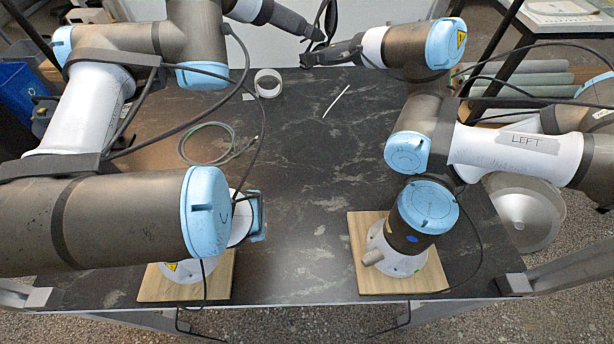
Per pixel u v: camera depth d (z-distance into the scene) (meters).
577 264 0.428
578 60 2.468
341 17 0.875
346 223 0.625
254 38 0.924
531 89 1.807
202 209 0.190
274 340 1.166
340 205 0.654
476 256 0.575
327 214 0.639
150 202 0.181
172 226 0.179
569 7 1.199
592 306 1.234
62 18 3.101
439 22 0.330
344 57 0.414
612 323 1.193
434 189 0.422
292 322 1.207
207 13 0.290
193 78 0.294
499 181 1.575
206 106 0.885
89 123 0.240
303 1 0.833
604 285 1.289
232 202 0.273
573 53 2.541
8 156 1.694
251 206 0.409
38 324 1.212
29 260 0.179
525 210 1.302
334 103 0.888
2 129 1.617
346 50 0.448
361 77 0.975
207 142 0.786
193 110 0.873
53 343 1.167
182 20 0.283
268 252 0.585
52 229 0.175
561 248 1.401
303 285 0.543
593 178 0.261
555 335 1.167
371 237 0.571
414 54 0.356
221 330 1.191
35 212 0.177
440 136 0.323
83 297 0.533
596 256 0.398
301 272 0.558
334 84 0.951
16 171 0.198
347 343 1.157
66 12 3.010
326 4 0.507
